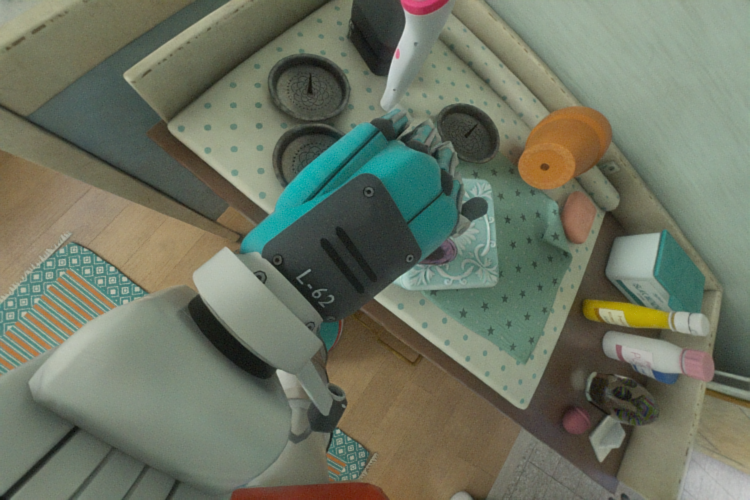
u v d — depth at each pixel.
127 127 0.312
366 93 0.309
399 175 0.063
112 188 0.342
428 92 0.335
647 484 0.338
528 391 0.317
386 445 1.105
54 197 0.885
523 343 0.321
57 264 0.856
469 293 0.309
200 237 1.020
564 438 0.353
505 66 0.356
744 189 0.299
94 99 0.254
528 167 0.311
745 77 0.230
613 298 0.422
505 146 0.360
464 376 0.320
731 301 0.430
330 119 0.291
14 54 0.176
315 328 0.065
